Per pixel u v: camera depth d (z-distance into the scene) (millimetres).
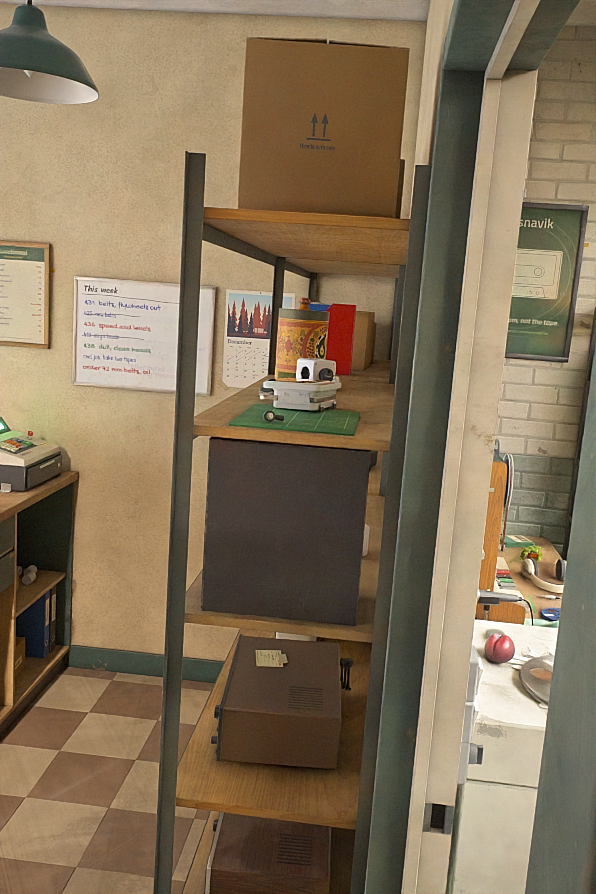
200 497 3644
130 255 3495
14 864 2527
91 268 3522
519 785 1485
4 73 2135
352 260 2268
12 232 3532
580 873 155
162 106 3378
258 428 1390
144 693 3638
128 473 3661
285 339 2197
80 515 3719
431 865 1282
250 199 1427
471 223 1103
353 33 3253
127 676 3786
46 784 2935
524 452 3464
